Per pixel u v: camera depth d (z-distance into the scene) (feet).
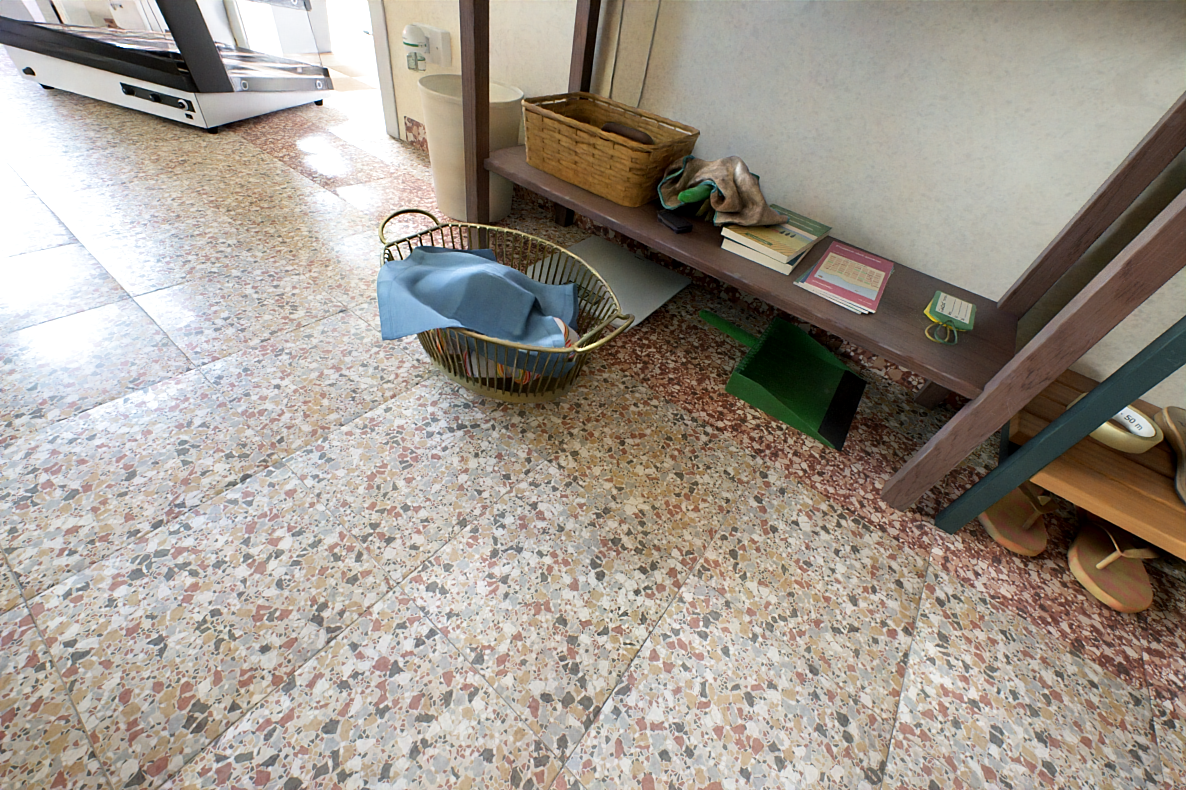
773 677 1.659
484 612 1.680
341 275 3.079
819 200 2.871
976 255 2.528
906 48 2.314
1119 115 2.005
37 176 3.450
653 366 2.848
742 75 2.809
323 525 1.830
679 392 2.706
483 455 2.183
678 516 2.091
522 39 3.613
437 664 1.541
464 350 2.599
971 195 2.425
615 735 1.469
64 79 4.463
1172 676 1.872
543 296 2.740
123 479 1.851
